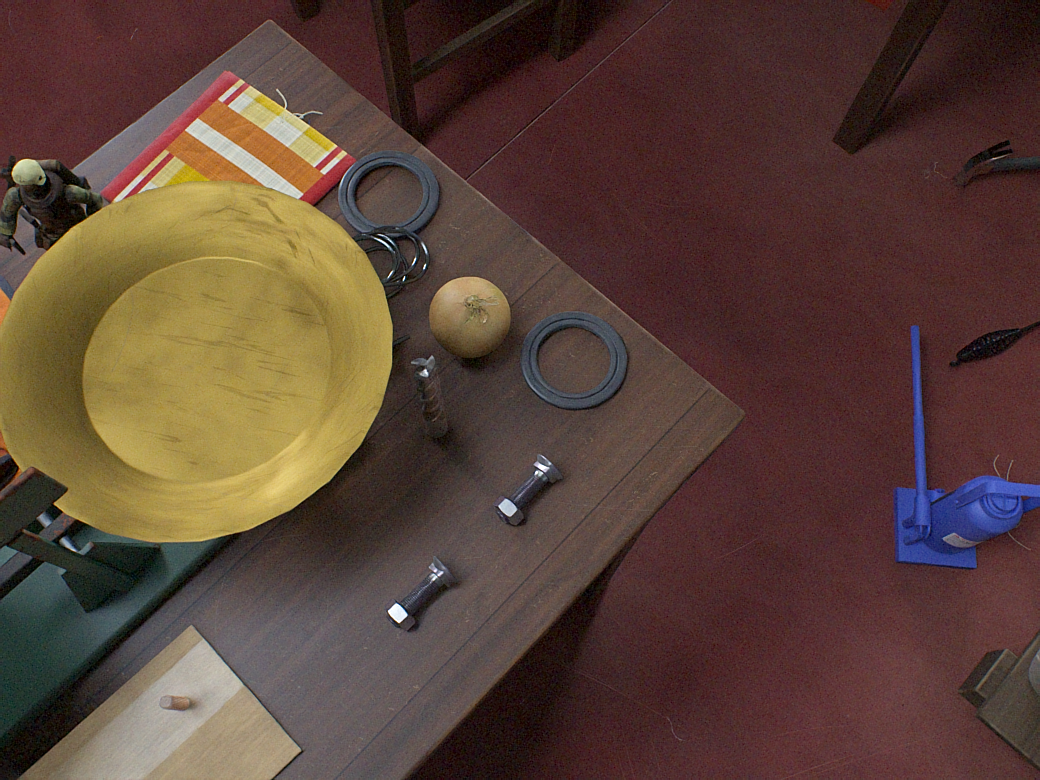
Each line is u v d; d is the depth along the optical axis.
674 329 1.805
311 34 2.021
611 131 1.950
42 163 0.711
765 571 1.655
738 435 1.737
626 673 1.596
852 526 1.684
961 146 1.949
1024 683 1.512
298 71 0.907
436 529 0.762
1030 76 2.009
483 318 0.760
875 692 1.591
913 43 1.632
